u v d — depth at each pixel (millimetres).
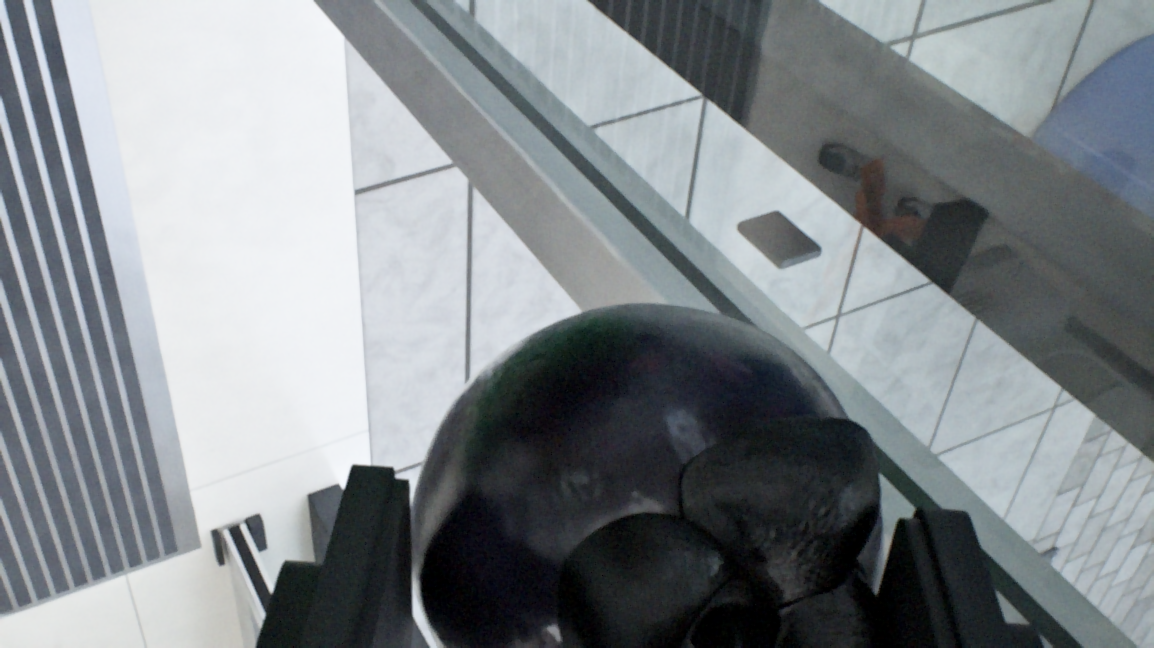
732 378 150
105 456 1877
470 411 159
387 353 2005
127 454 1893
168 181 1636
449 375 2101
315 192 1747
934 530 141
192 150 1622
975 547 138
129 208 1632
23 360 1708
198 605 2188
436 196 1845
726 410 146
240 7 1528
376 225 1831
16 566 1939
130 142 1577
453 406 165
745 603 145
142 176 1614
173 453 1935
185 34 1519
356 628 132
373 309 1933
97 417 1824
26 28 1427
